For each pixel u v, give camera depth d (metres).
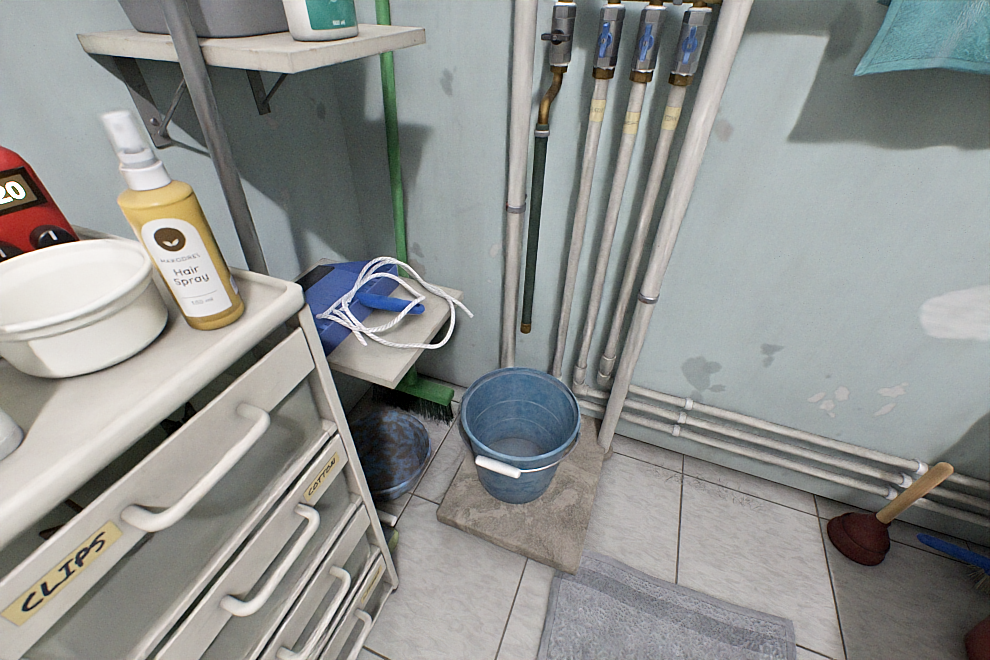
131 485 0.293
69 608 0.275
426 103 0.816
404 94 0.821
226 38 0.472
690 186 0.656
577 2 0.640
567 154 0.777
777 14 0.570
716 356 0.916
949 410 0.803
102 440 0.268
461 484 1.007
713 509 1.011
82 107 0.505
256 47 0.422
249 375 0.366
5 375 0.319
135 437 0.285
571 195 0.820
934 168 0.605
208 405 0.337
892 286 0.713
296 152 0.815
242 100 0.688
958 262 0.661
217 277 0.342
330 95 0.859
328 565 0.575
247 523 0.420
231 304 0.361
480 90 0.766
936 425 0.830
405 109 0.838
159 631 0.352
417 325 0.775
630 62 0.660
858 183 0.647
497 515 0.950
